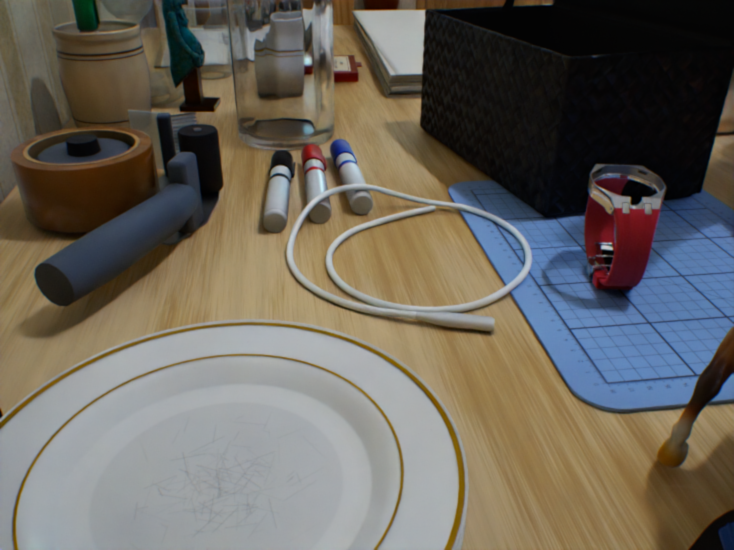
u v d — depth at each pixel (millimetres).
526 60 507
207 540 243
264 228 508
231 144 674
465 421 325
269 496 261
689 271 451
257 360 321
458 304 417
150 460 276
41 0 738
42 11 739
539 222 516
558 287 431
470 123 609
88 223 483
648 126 508
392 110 783
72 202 473
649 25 579
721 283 438
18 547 228
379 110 783
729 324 396
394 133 709
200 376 316
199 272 449
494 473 297
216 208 539
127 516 252
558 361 363
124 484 265
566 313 405
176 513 253
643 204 390
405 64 856
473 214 527
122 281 438
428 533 233
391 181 593
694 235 499
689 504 283
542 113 499
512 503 282
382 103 809
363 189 527
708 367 276
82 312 405
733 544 197
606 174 427
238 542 242
